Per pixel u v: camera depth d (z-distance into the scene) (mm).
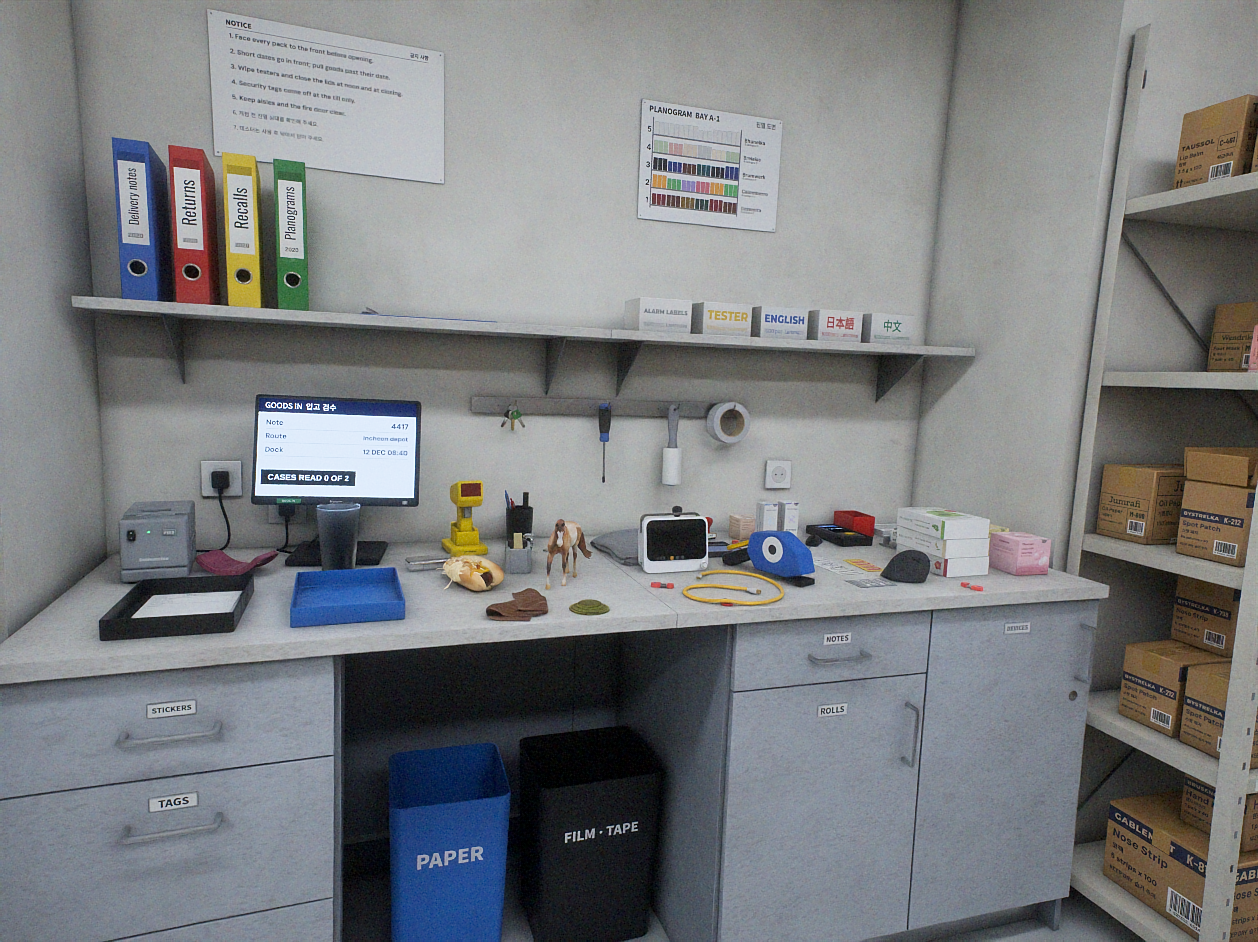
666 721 1929
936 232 2438
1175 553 1838
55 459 1526
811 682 1670
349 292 1923
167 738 1243
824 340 2142
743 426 2230
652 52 2084
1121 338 2014
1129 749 2225
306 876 1380
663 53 2093
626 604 1567
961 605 1747
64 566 1570
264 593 1556
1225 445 2183
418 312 1981
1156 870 1920
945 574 1890
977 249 2281
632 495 2236
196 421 1856
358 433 1823
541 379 2105
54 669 1197
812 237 2308
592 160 2071
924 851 1833
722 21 2134
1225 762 1695
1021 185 2137
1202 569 1733
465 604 1528
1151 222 1992
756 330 2100
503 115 1984
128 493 1832
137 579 1590
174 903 1317
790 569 1758
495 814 1747
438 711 2124
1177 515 1936
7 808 1222
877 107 2318
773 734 1656
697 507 2307
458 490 1883
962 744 1828
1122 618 2150
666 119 2114
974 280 2292
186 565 1624
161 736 1244
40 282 1468
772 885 1707
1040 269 2078
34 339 1436
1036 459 2090
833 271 2346
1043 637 1863
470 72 1946
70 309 1618
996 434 2216
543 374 2105
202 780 1304
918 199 2406
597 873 1859
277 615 1427
